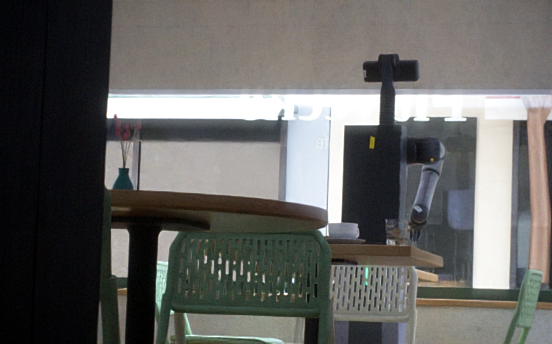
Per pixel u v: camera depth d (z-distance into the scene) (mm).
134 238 3218
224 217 3062
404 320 5561
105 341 2460
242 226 3331
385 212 5892
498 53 7135
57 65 1196
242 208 2929
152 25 7547
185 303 4037
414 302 5566
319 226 3235
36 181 1158
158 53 7525
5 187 1101
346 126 5976
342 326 5891
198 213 2974
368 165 5932
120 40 7577
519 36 7119
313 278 3999
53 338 1197
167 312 4014
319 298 3978
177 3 7527
